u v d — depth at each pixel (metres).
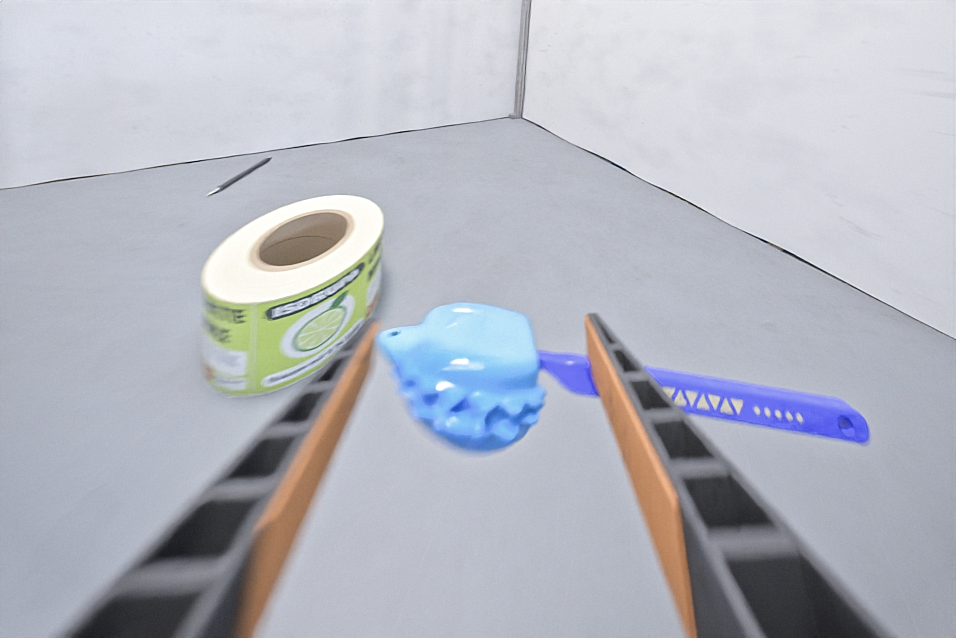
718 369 0.259
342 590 0.151
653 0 0.588
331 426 0.071
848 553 0.168
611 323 0.296
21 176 0.486
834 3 0.377
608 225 0.447
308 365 0.242
